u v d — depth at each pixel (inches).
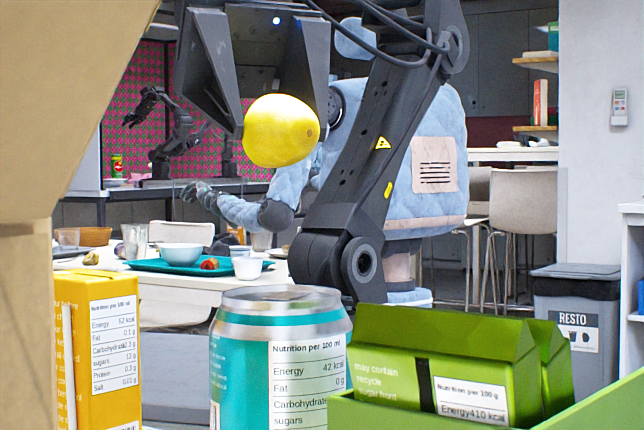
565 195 160.12
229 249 122.43
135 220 249.35
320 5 363.42
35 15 6.28
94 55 6.96
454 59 39.15
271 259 122.61
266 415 15.90
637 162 153.31
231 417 16.18
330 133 103.34
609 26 154.56
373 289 35.78
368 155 36.83
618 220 155.53
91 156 183.48
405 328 11.46
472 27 352.41
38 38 6.43
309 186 126.44
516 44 343.37
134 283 18.11
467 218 212.86
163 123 248.50
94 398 17.44
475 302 266.36
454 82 357.65
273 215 95.95
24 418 7.70
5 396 7.53
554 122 168.27
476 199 230.00
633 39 152.55
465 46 39.83
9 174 7.07
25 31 6.30
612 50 154.52
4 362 7.51
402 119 37.51
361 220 35.60
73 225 231.47
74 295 17.42
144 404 33.04
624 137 154.25
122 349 17.91
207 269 106.43
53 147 7.26
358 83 101.33
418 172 100.78
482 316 10.92
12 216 7.40
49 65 6.67
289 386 15.86
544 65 163.64
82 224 233.91
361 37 104.50
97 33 6.84
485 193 228.24
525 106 342.82
